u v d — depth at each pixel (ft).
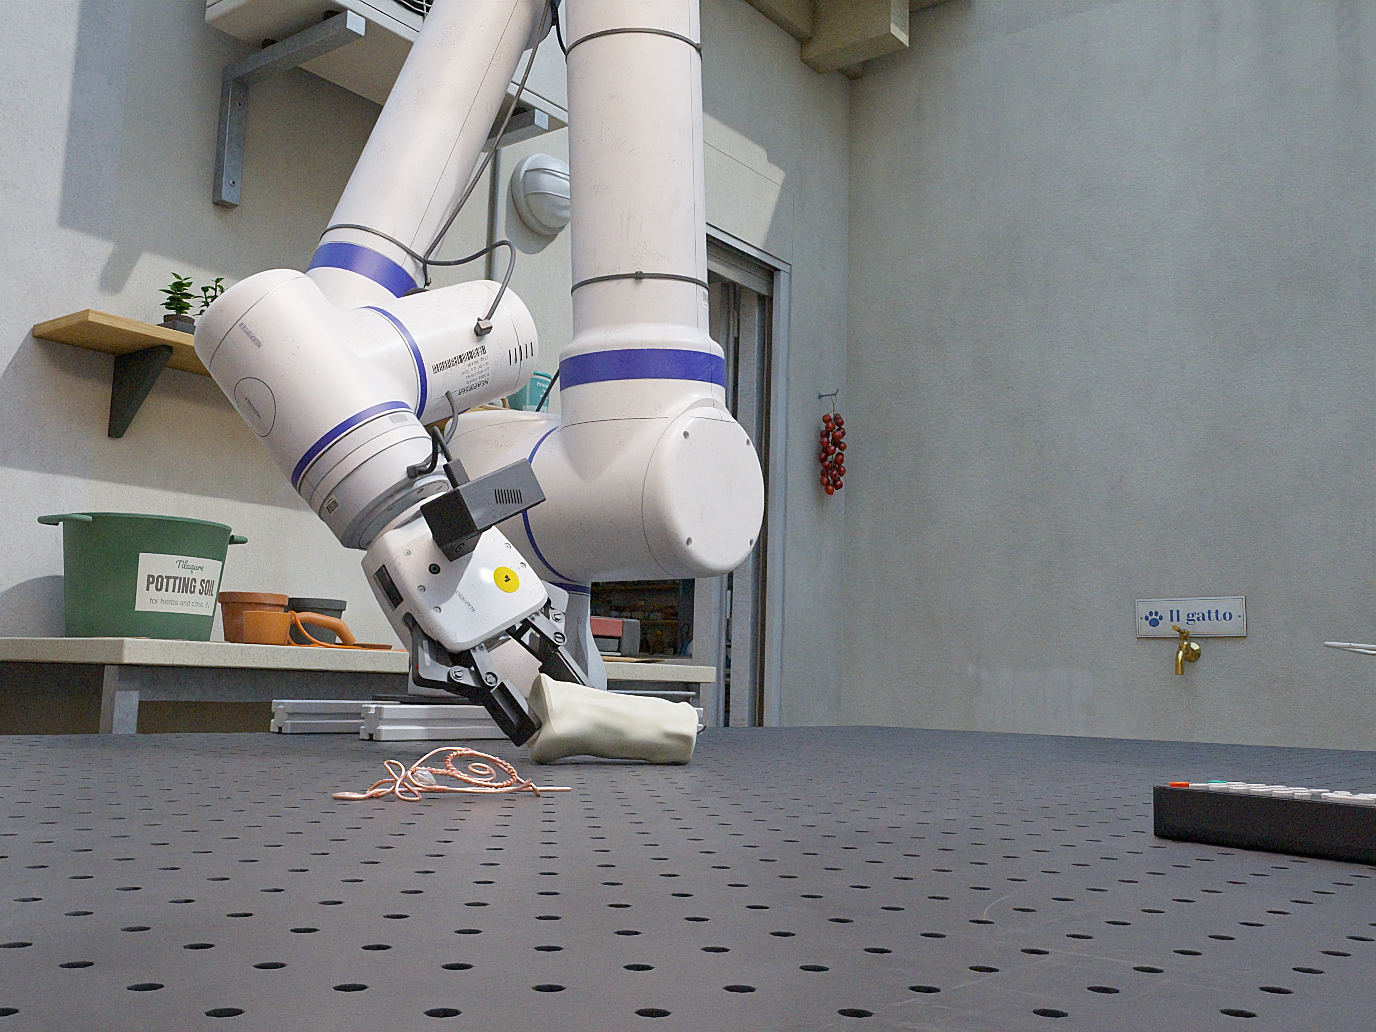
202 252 8.171
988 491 13.300
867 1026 0.713
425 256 3.771
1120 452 12.511
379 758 2.865
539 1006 0.735
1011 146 13.627
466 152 3.953
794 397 13.635
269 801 1.845
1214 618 11.761
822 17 13.995
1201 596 11.885
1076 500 12.719
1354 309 11.395
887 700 13.707
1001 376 13.371
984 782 2.689
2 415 7.132
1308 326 11.610
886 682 13.741
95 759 2.568
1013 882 1.275
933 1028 0.713
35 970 0.784
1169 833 1.703
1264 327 11.840
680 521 3.697
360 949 0.872
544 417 4.195
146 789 1.970
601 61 3.918
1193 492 12.044
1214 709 11.693
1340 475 11.298
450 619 2.839
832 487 13.695
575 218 3.987
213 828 1.512
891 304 14.280
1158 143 12.662
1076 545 12.663
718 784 2.415
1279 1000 0.805
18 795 1.822
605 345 3.820
